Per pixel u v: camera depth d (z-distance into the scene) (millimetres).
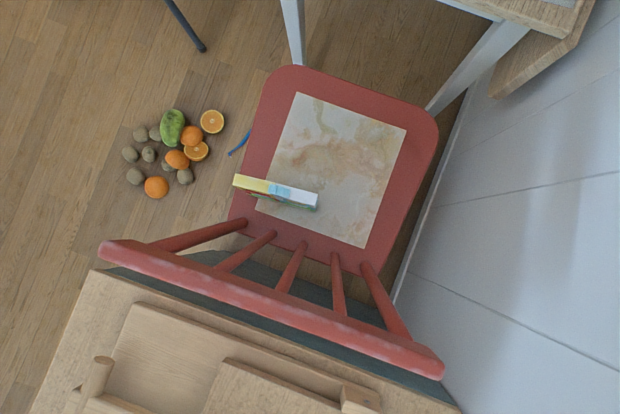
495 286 656
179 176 1289
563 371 440
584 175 535
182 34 1341
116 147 1329
